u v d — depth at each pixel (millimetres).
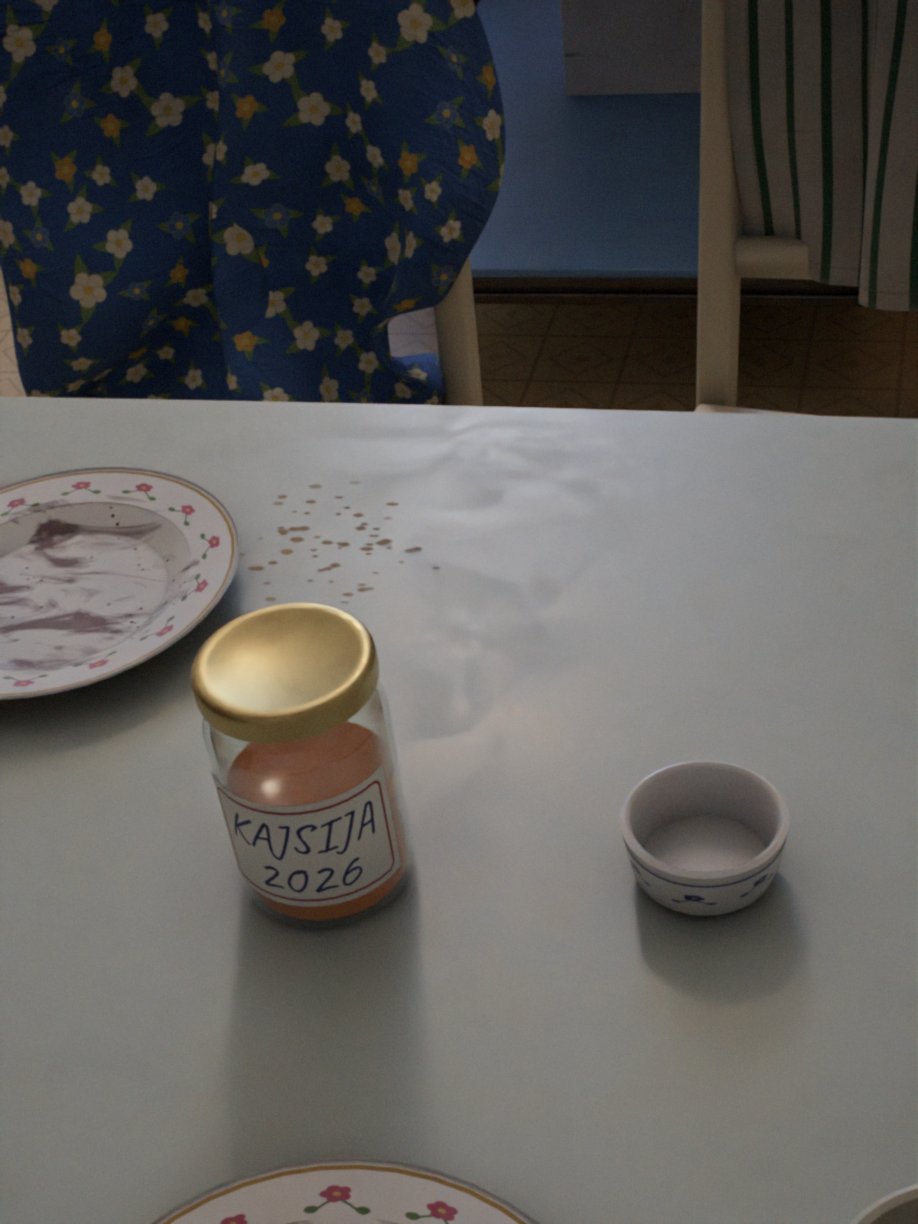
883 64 1188
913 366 2271
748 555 812
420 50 1244
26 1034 658
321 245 1391
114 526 892
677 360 2362
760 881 640
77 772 766
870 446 863
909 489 833
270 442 944
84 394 1512
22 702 808
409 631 806
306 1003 650
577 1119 596
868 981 621
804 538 816
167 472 937
